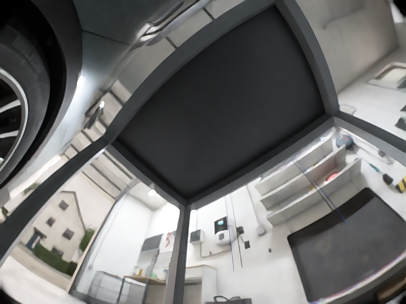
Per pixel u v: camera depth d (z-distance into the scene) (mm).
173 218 2804
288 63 382
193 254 1776
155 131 529
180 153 581
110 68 482
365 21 993
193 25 1553
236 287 1081
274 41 347
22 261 915
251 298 906
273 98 454
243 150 570
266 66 396
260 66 398
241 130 524
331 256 716
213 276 1263
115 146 523
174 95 457
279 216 1262
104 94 785
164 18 371
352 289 367
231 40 357
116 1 190
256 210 1697
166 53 1779
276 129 518
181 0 332
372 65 1451
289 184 1371
